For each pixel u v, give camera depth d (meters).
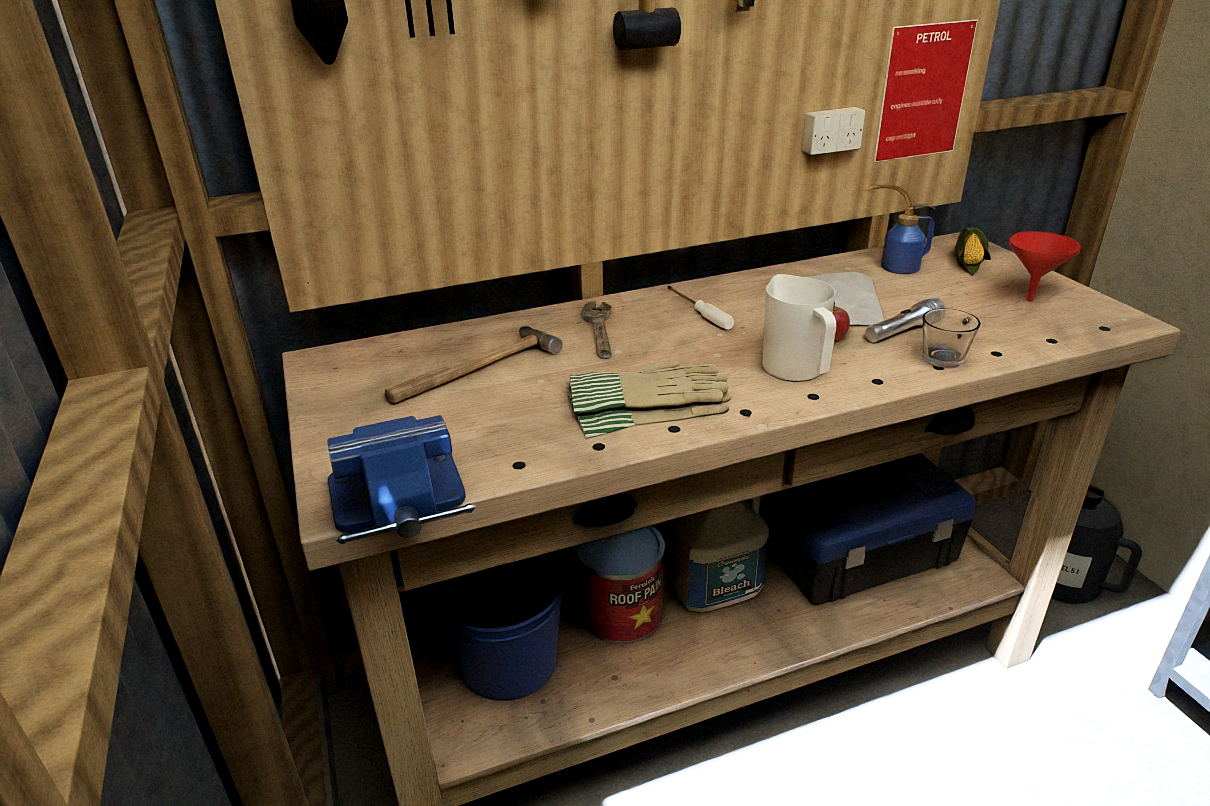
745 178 1.669
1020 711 1.858
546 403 1.331
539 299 1.740
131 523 0.716
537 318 1.594
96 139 1.278
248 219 1.379
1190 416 1.995
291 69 1.295
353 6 1.284
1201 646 1.875
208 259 1.387
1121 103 1.924
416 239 1.493
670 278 1.832
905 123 1.737
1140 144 1.974
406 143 1.408
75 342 0.871
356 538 0.993
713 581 1.748
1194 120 1.846
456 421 1.292
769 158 1.667
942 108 1.752
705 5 1.475
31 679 0.547
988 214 2.061
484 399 1.346
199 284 1.401
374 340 1.532
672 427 1.263
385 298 1.622
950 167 1.837
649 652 1.710
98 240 0.833
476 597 1.717
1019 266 1.750
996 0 1.677
